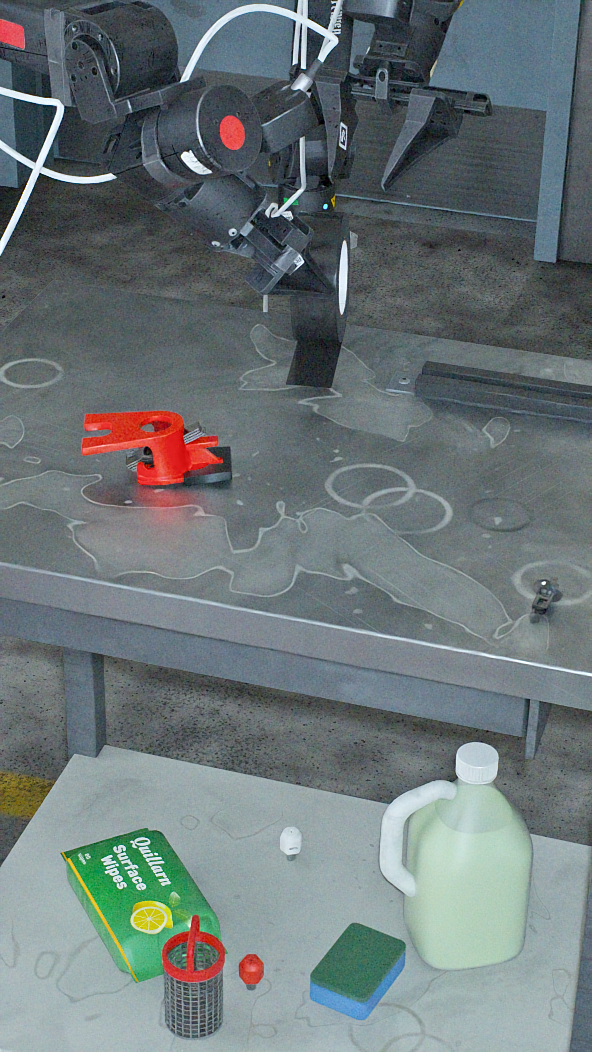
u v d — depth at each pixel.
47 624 1.725
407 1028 1.979
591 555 1.643
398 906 2.130
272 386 1.887
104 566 1.614
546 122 4.156
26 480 1.728
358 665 1.561
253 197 1.482
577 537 1.667
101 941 2.075
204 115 1.370
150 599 1.589
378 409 1.852
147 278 4.197
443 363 1.897
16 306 4.068
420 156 1.632
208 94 1.374
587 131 4.153
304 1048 1.954
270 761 2.819
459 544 1.654
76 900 2.127
